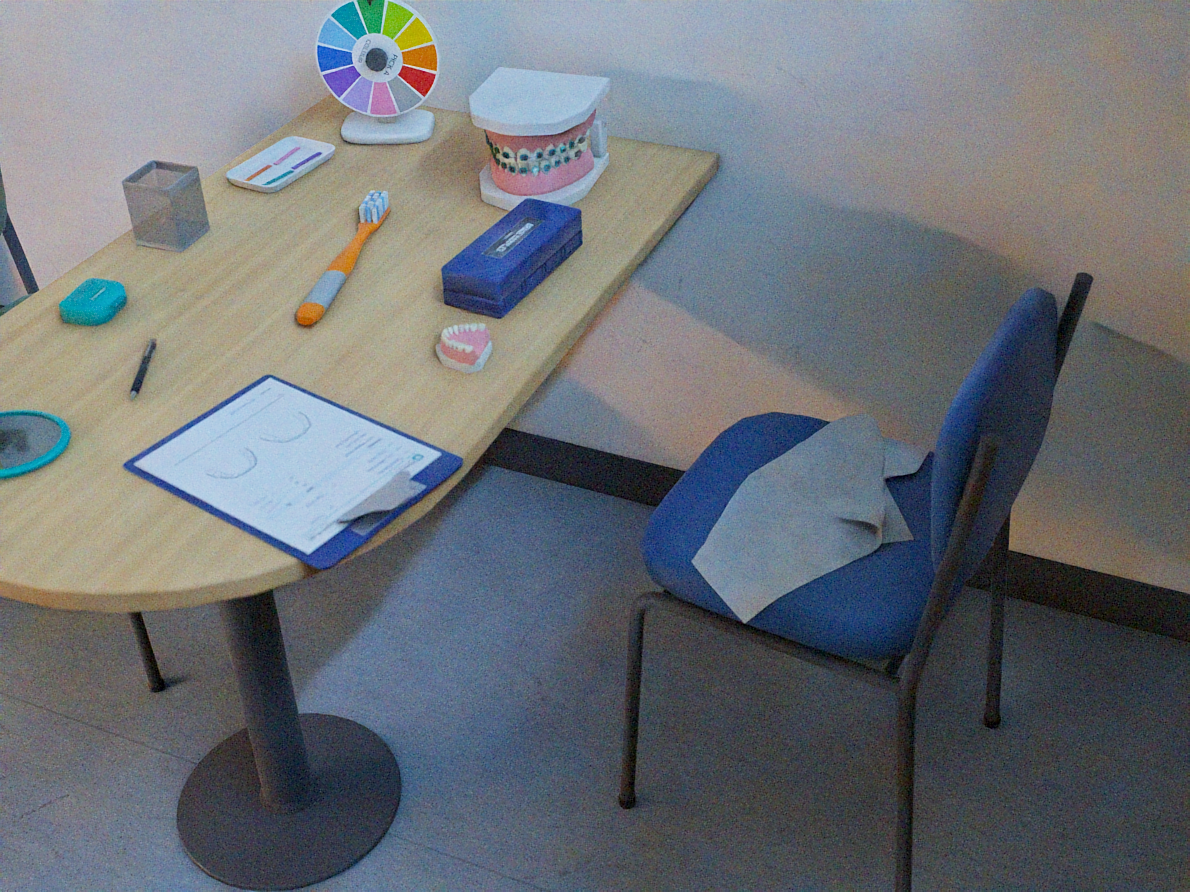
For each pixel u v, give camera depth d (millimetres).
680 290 2399
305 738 2223
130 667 2375
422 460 1568
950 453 1508
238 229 2039
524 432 2732
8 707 2307
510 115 1996
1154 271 2042
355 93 2245
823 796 2124
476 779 2164
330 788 2137
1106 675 2314
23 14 2657
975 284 2169
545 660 2369
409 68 2218
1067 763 2166
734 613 1777
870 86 2060
